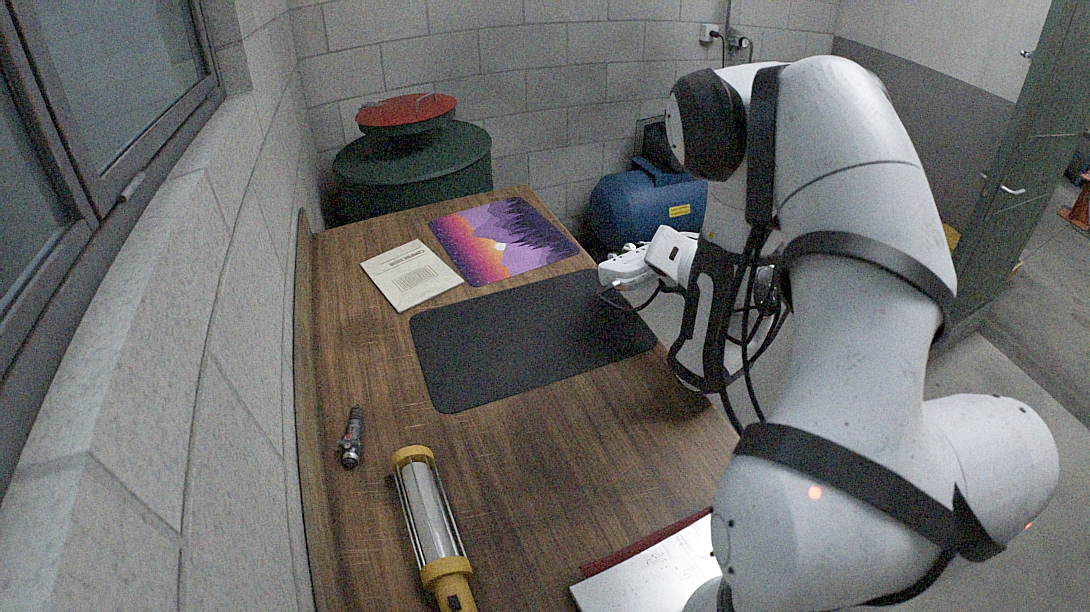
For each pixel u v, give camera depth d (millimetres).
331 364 794
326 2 1462
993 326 2036
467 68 1841
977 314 1827
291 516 462
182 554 228
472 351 817
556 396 741
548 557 539
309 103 1666
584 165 2348
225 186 528
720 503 229
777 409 247
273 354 600
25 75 208
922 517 172
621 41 2006
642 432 684
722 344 366
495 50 1836
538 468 642
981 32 1551
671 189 2150
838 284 235
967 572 1099
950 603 1036
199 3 605
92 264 279
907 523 171
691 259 688
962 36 1652
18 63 200
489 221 1151
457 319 880
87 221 284
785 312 686
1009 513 174
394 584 505
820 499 186
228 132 570
